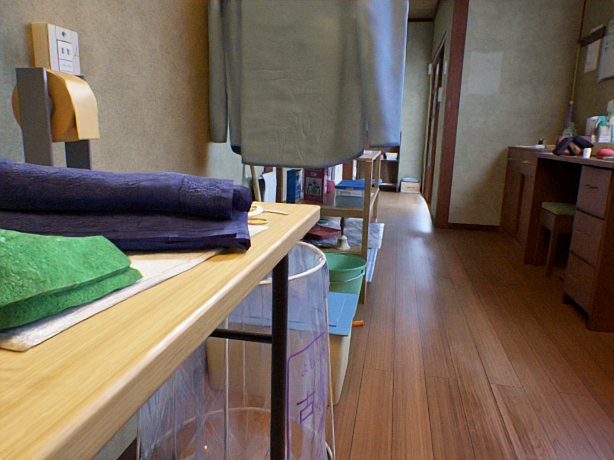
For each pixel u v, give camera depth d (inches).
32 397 6.67
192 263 13.37
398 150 261.47
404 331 74.14
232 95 52.65
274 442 25.37
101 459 38.27
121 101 37.65
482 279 102.54
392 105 49.19
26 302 8.64
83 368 7.51
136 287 11.17
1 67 26.20
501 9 141.04
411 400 54.84
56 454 5.79
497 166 150.48
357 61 50.23
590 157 88.40
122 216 14.94
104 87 35.38
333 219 116.71
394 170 264.19
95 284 10.29
